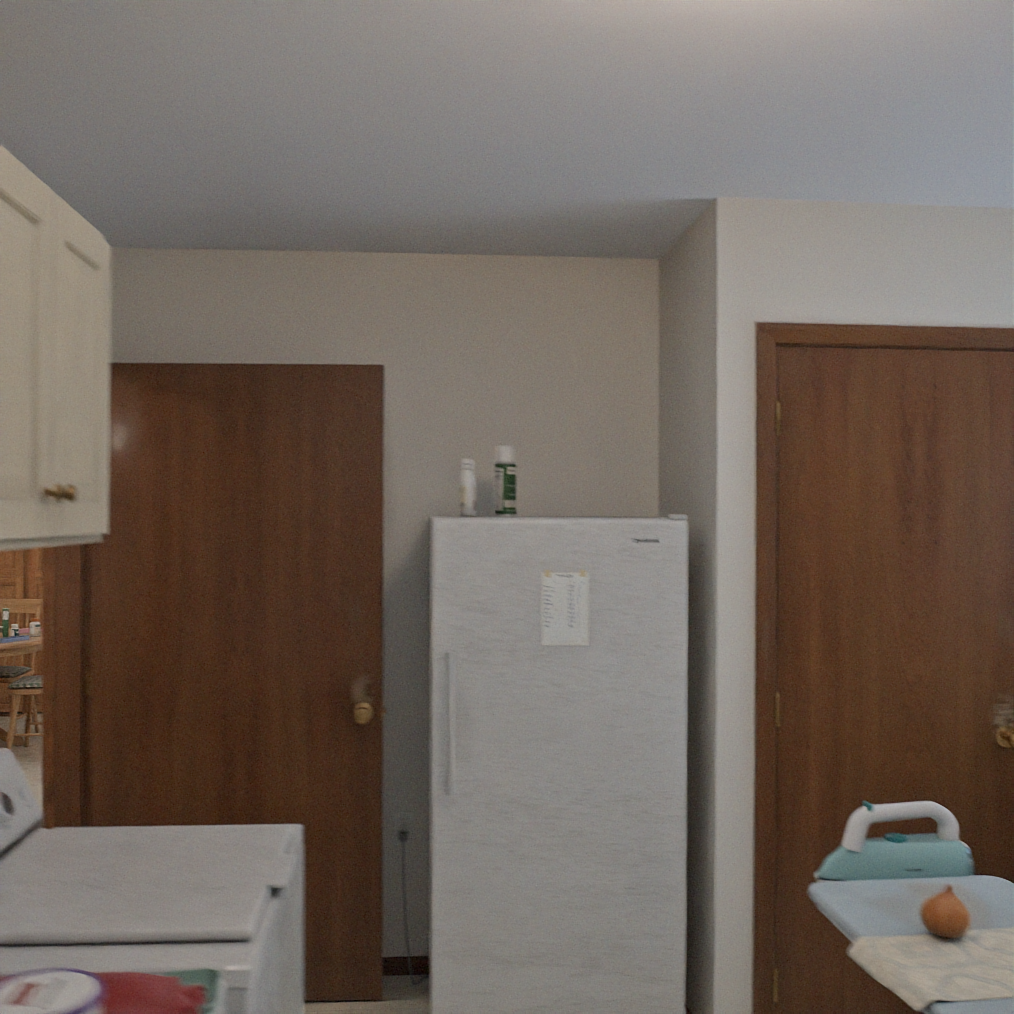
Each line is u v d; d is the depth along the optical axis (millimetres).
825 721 2877
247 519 3261
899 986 1439
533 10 1796
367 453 3281
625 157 2546
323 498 3273
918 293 2908
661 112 2256
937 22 1823
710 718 2912
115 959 1476
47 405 1742
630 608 2854
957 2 1750
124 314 3418
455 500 3505
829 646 2879
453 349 3508
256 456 3264
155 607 3246
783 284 2876
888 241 2902
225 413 3260
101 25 1846
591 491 3544
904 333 2889
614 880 2845
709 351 2938
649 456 3562
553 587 2835
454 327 3509
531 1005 2823
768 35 1884
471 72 2054
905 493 2901
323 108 2239
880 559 2894
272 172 2664
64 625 3270
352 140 2434
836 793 2878
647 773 2854
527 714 2828
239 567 3259
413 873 3485
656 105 2217
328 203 2934
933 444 2909
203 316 3439
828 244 2887
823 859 2874
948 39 1889
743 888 2855
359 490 3279
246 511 3261
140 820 3239
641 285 3563
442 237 3297
